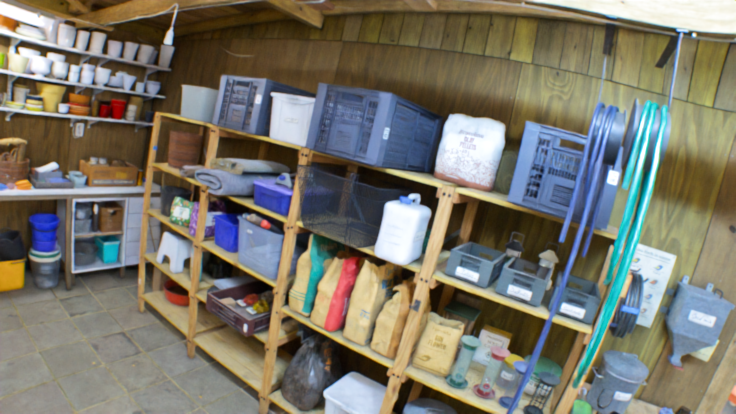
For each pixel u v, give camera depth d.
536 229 1.976
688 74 1.518
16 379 1.786
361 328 1.887
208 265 2.916
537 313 1.457
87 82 2.813
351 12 2.432
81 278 3.152
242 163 2.260
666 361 1.607
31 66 2.378
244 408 2.286
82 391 1.876
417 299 1.712
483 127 1.779
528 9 1.870
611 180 1.258
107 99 3.282
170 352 2.616
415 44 2.272
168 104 3.581
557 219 1.412
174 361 2.529
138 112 3.507
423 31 2.241
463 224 2.071
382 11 2.328
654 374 1.636
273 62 2.843
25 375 1.829
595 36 1.752
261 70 2.908
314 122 1.801
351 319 1.915
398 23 2.321
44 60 2.408
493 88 2.057
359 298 1.900
